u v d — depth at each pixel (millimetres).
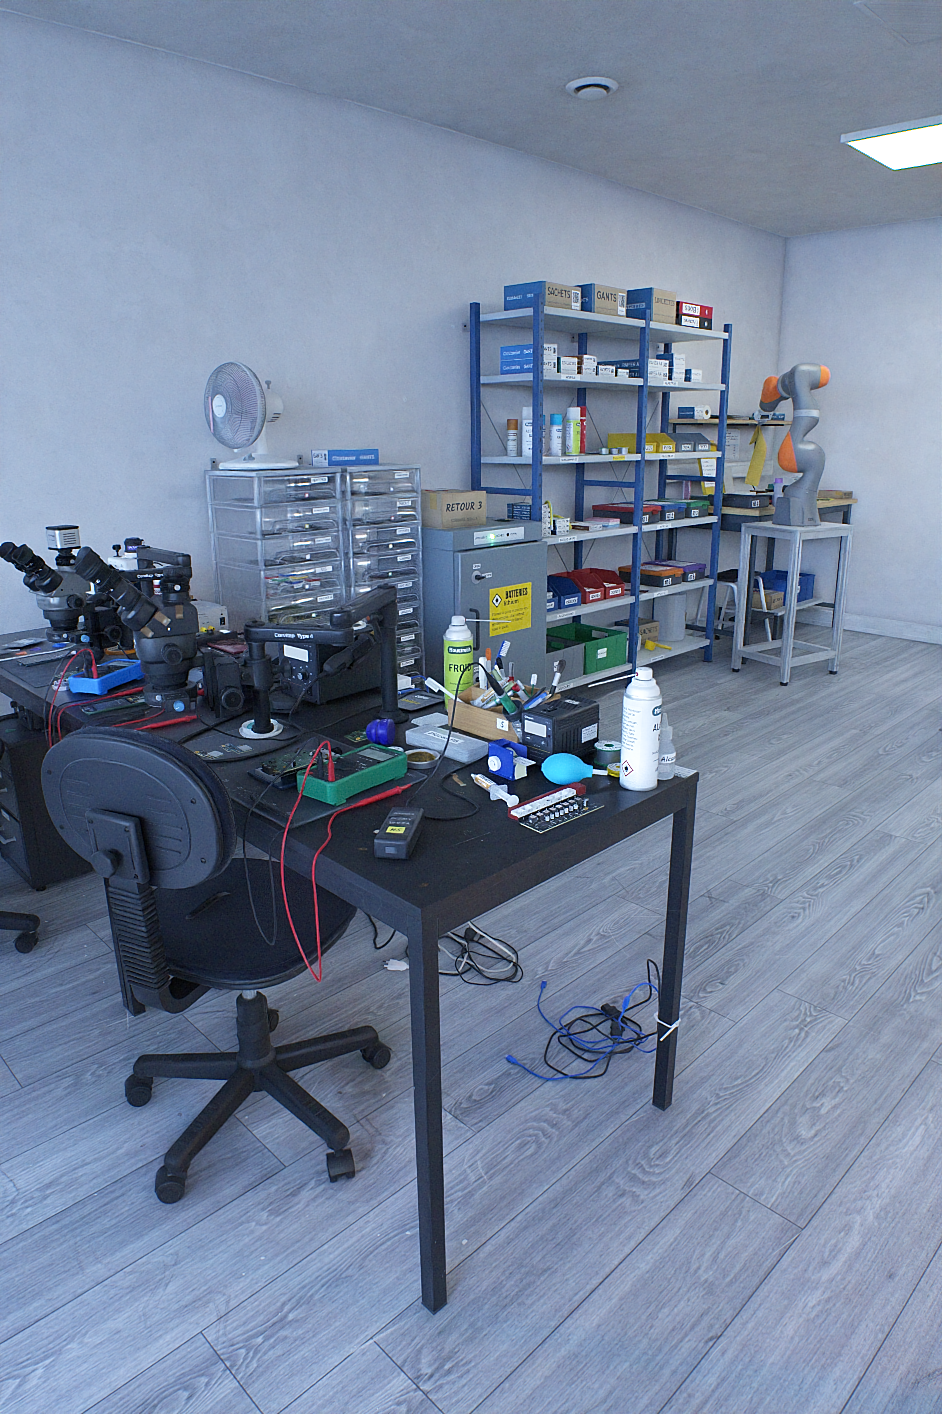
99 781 1356
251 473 3007
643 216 4764
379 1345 1309
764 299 5798
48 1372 1255
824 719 4211
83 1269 1429
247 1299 1383
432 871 1243
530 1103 1814
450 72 3121
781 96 3327
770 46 2873
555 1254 1465
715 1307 1361
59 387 2867
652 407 5158
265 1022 1732
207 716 1932
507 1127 1750
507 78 3181
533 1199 1577
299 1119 1670
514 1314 1358
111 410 3003
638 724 1479
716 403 5628
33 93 2617
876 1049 1949
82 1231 1503
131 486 3108
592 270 4563
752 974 2239
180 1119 1770
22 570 2114
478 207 3948
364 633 2047
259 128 3154
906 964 2263
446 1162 1664
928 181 4431
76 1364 1269
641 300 4272
